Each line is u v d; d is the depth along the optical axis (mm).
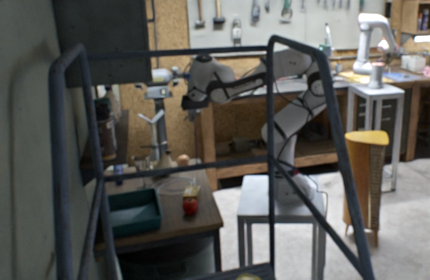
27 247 811
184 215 1748
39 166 955
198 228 1669
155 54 1288
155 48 4045
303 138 4555
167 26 4024
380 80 3669
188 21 4072
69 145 1330
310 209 1158
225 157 4032
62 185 769
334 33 4568
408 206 3586
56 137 788
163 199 1881
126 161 1502
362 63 3707
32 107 947
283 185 1876
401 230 3234
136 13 1377
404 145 4412
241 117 4526
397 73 4515
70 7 1311
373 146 2819
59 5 1300
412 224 3314
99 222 1699
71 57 965
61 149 786
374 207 2943
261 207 1839
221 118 4456
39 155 965
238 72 4353
